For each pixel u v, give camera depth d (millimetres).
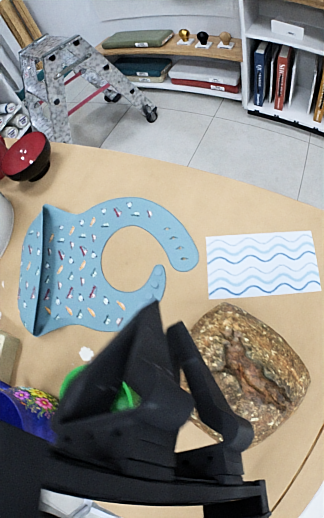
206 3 1080
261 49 1052
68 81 1399
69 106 1901
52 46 957
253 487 96
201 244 401
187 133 1520
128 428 66
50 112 1137
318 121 1256
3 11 1184
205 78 1461
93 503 829
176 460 102
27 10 1316
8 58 1562
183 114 1588
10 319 426
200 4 1102
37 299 425
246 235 390
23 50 1038
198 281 383
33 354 395
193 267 389
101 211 455
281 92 1213
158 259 407
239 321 293
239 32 1219
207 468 91
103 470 53
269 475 267
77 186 491
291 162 1317
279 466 269
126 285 403
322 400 289
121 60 1709
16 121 1667
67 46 915
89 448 68
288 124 1405
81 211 467
